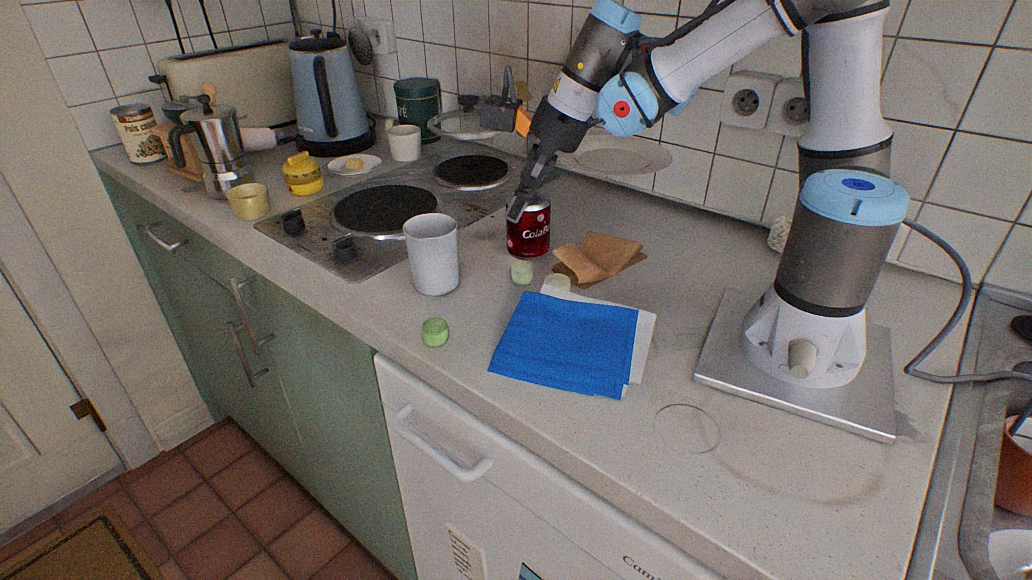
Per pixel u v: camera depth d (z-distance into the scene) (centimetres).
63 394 140.7
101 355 142.8
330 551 140.0
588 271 75.8
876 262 52.4
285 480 157.9
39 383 135.6
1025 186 68.3
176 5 128.6
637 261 82.6
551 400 59.5
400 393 74.2
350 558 138.4
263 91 129.5
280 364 109.5
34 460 141.0
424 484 83.1
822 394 57.9
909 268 80.0
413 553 102.0
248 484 156.9
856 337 57.0
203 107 97.1
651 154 93.9
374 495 107.5
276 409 126.8
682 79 55.3
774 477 51.1
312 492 140.0
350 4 134.3
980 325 69.2
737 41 51.3
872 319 70.5
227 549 140.8
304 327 91.7
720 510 48.4
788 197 87.3
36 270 125.6
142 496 154.1
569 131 72.1
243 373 131.9
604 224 93.0
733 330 67.0
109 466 156.6
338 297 76.2
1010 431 66.7
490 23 109.8
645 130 98.3
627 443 54.6
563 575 66.8
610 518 54.9
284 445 137.2
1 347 127.1
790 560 44.6
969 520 47.7
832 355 56.9
